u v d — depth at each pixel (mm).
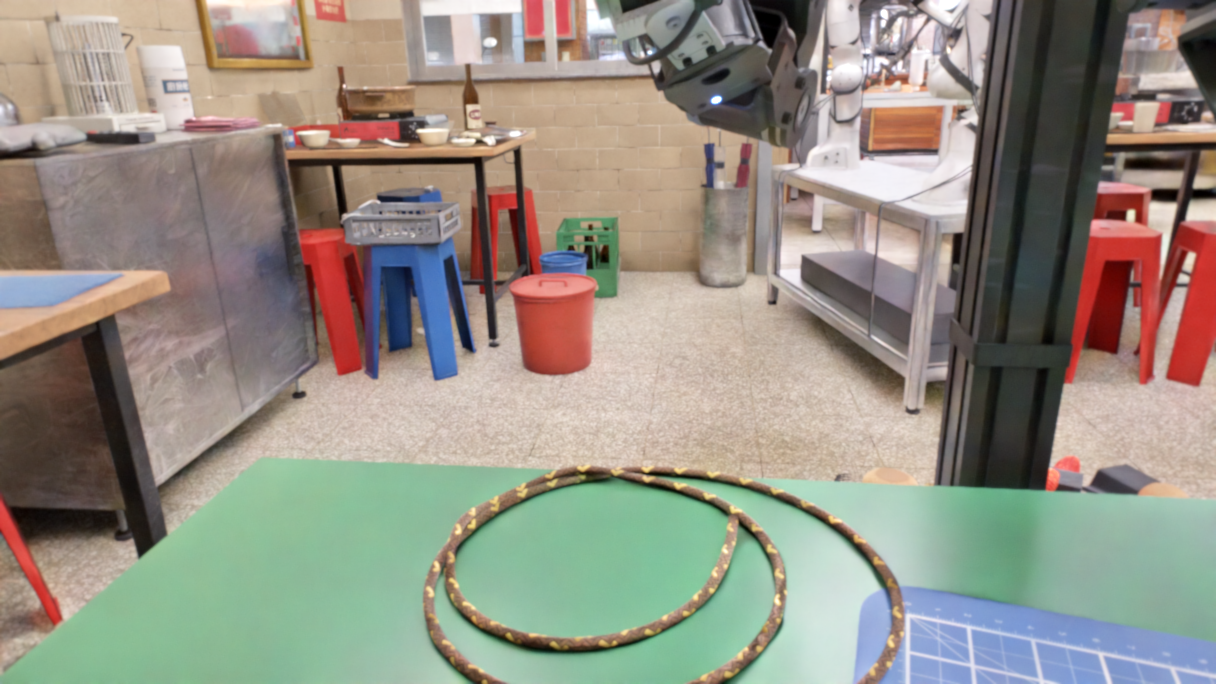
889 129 7269
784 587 378
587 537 433
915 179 2695
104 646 362
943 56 2176
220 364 2041
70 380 1618
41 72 2023
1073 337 2432
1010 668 329
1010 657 335
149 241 1779
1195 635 349
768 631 350
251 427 2333
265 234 2273
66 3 2100
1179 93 5086
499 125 3823
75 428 1655
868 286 2673
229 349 2078
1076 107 487
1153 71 5060
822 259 3058
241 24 2852
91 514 1892
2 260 1546
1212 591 377
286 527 452
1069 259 517
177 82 2219
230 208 2106
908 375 2261
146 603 391
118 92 1984
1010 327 536
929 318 2182
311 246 2606
